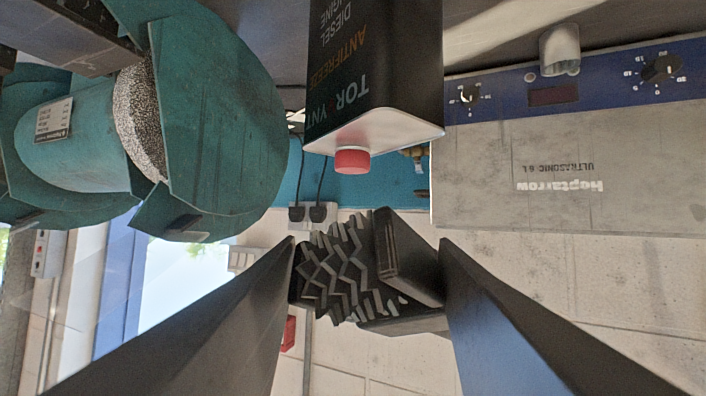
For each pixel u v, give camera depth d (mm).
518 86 357
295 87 462
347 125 155
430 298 78
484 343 61
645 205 295
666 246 467
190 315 53
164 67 174
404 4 145
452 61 382
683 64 294
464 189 371
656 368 456
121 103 172
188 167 189
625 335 475
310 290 79
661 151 295
